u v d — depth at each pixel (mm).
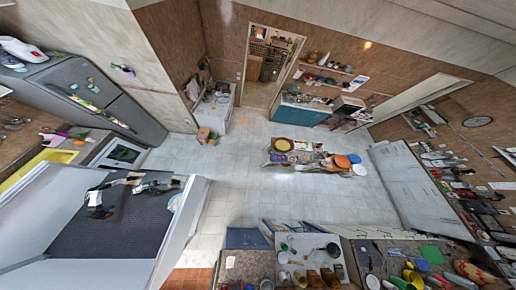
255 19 1682
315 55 1974
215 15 1671
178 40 1348
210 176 2350
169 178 1599
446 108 2694
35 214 993
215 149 2680
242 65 2331
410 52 1928
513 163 1768
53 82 967
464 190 2100
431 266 1456
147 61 1154
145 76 1323
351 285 1297
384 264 1377
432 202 2204
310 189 2586
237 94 3074
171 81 1373
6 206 854
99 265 1042
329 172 2909
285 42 3428
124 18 856
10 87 958
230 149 2749
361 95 2824
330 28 1717
